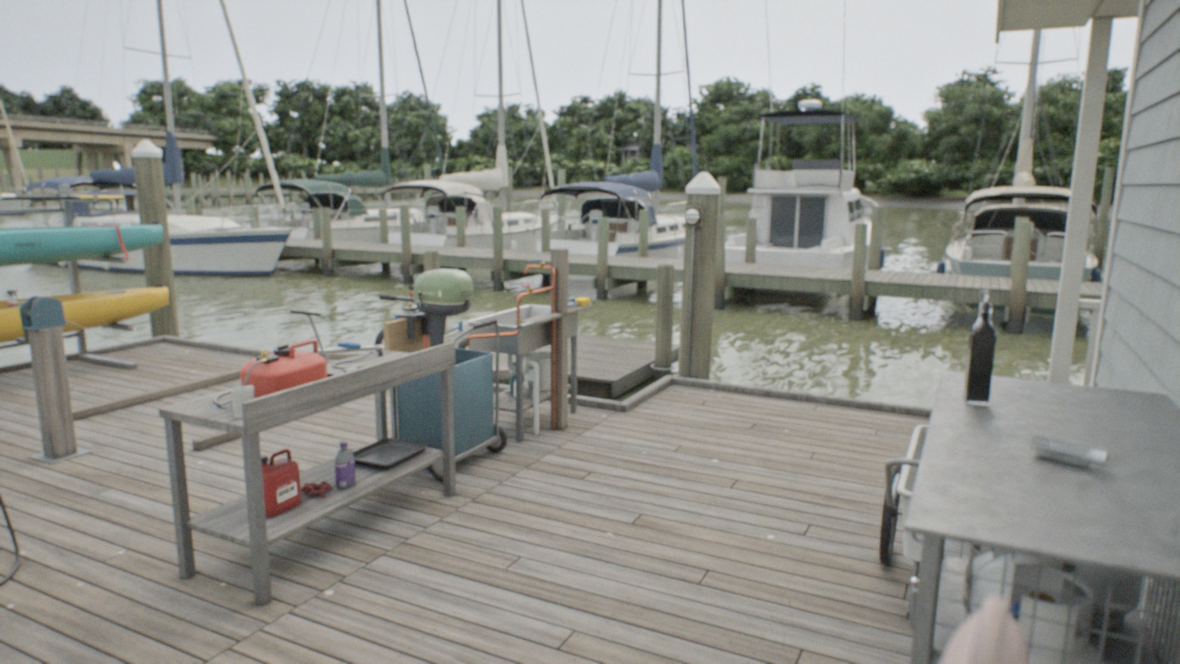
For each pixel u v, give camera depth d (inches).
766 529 160.81
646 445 211.57
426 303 186.88
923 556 52.61
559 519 164.58
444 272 185.62
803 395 255.85
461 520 163.67
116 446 206.26
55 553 147.12
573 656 116.98
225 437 210.04
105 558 145.44
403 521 163.02
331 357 323.62
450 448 173.68
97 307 279.21
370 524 161.29
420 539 154.80
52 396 193.78
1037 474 61.67
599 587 137.06
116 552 147.84
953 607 85.73
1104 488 58.89
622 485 183.55
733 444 213.07
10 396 252.33
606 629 124.24
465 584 137.70
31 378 275.15
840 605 131.93
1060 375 219.81
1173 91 103.00
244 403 122.63
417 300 187.93
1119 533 51.22
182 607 129.16
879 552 140.25
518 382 209.98
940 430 72.59
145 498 173.80
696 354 274.60
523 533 157.92
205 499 173.36
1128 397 84.57
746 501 175.29
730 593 135.55
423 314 193.17
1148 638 80.05
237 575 139.80
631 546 152.68
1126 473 62.02
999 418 76.50
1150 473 62.05
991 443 69.03
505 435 202.24
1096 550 48.79
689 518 165.77
